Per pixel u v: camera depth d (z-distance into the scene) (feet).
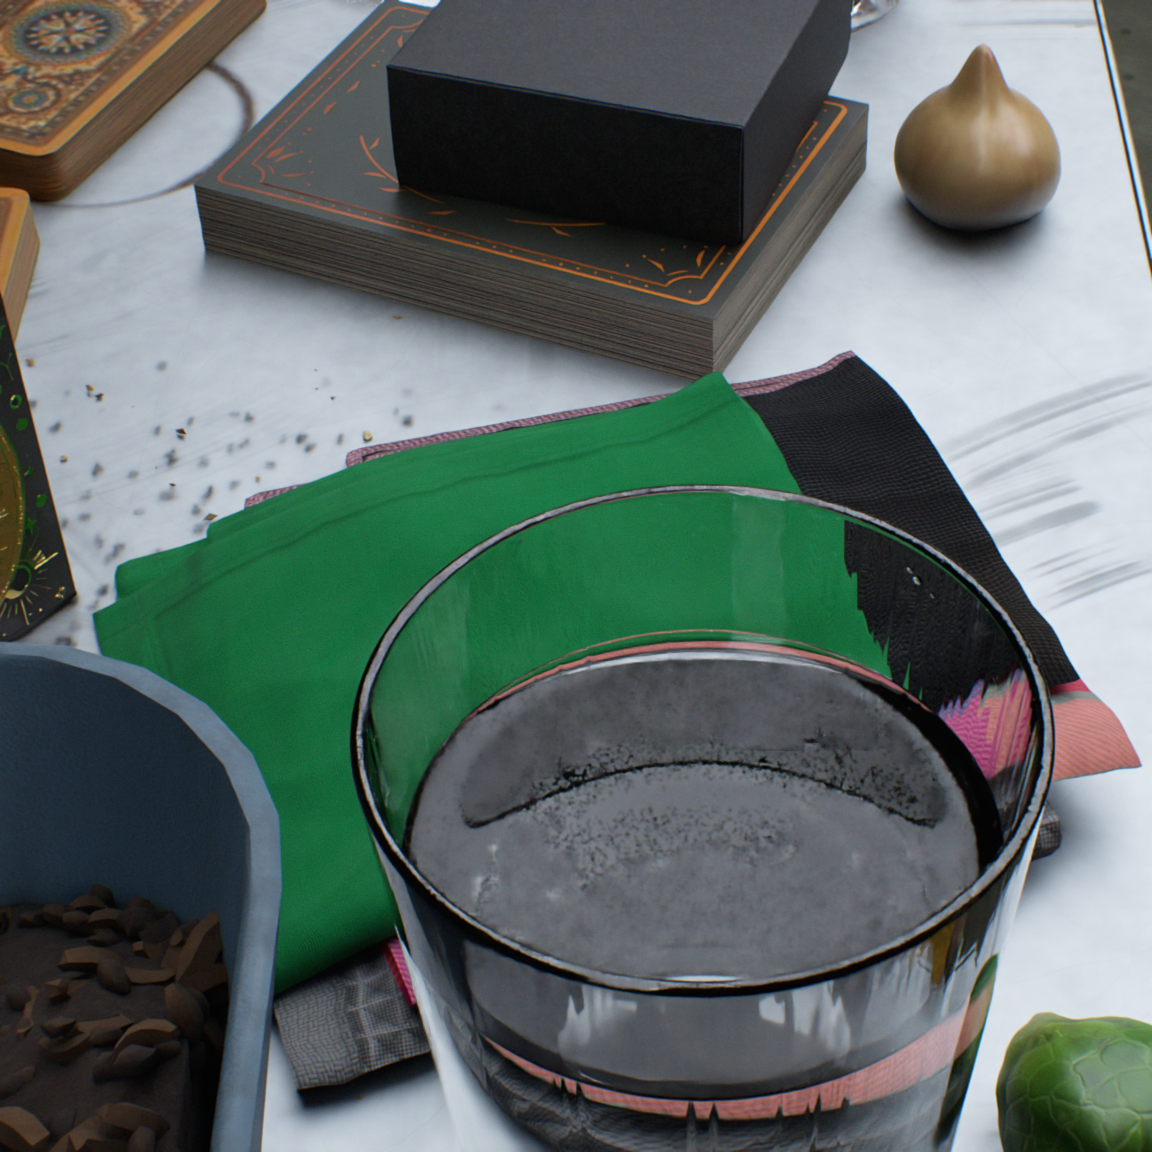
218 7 2.036
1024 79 1.984
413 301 1.788
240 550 1.535
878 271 1.803
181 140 1.963
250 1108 0.821
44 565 1.538
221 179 1.815
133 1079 0.911
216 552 1.543
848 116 1.847
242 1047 0.836
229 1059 0.833
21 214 1.818
